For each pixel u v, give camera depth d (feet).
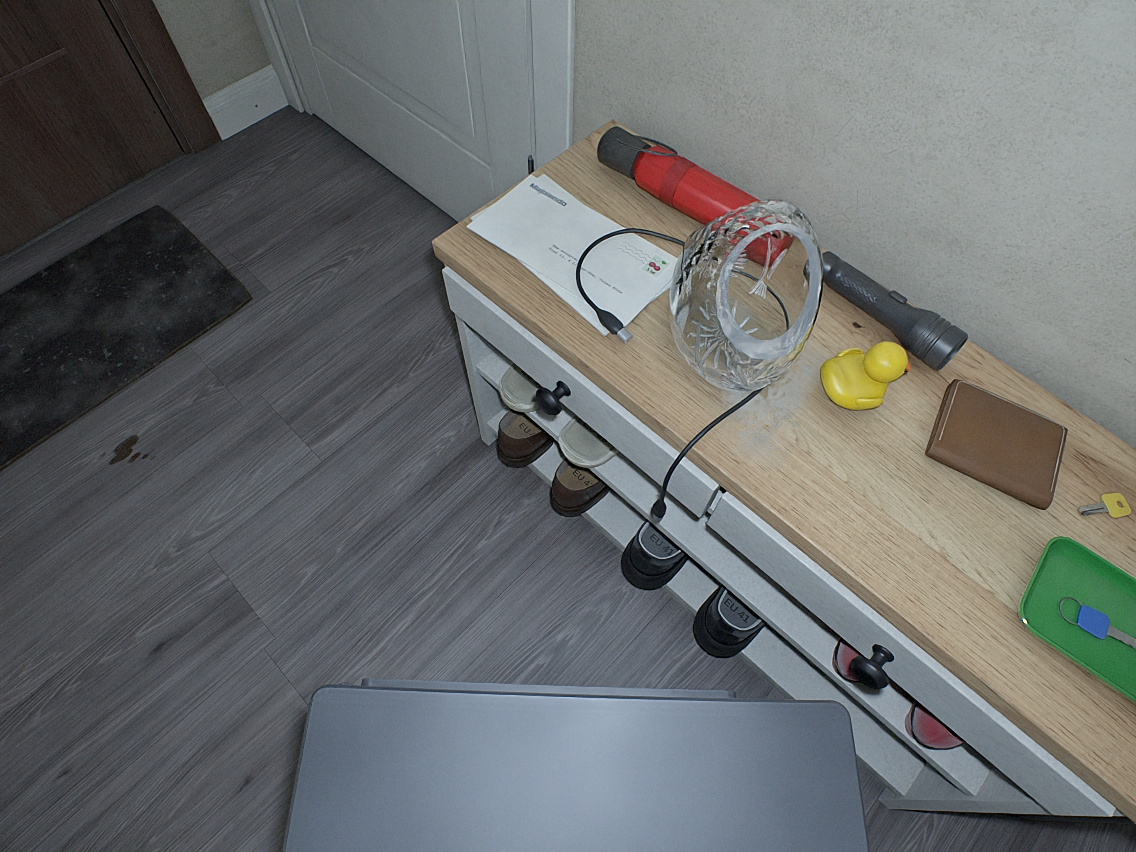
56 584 3.336
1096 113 1.573
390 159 4.683
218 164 4.895
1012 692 1.639
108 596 3.311
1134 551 1.822
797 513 1.876
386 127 4.407
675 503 2.738
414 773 1.382
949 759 2.268
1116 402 2.008
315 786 1.367
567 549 3.457
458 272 2.386
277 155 4.943
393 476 3.653
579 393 2.259
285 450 3.726
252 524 3.509
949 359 2.116
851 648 2.212
